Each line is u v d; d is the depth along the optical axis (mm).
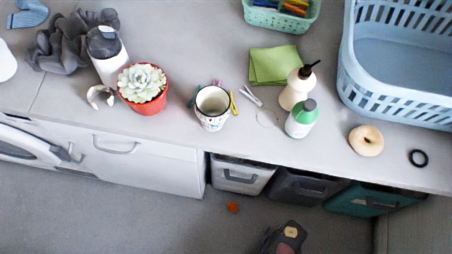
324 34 1068
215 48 1038
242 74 1006
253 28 1070
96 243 1677
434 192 911
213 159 1333
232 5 1102
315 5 1040
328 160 913
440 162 919
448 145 938
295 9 1032
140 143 1041
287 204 1773
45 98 960
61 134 1115
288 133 918
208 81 995
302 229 1331
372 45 1051
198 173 1296
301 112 821
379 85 751
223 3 1104
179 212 1743
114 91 974
